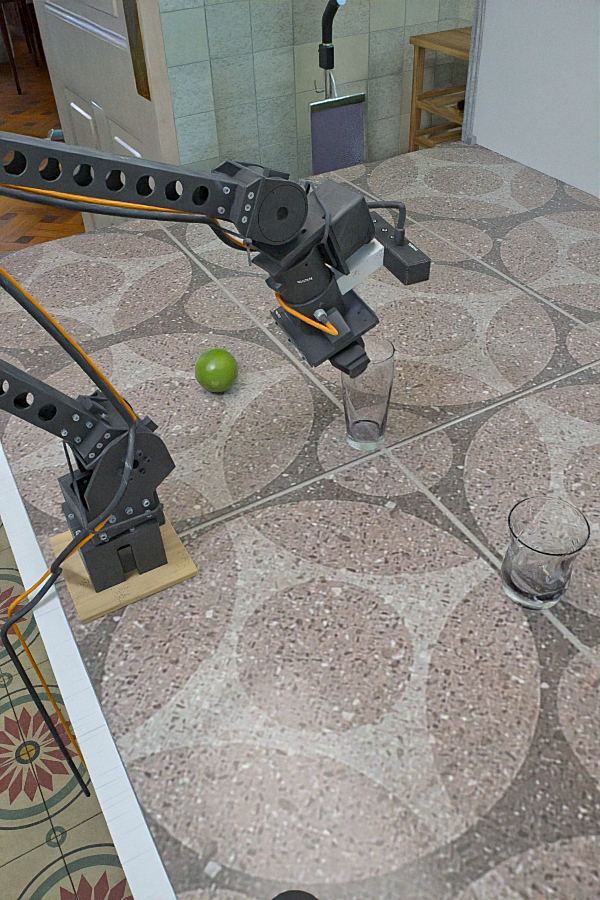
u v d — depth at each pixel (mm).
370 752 657
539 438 973
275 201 667
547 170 1661
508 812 612
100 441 689
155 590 797
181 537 862
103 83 1731
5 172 529
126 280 1345
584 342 1142
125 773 652
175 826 613
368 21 2427
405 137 2773
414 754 654
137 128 1636
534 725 670
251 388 1079
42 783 1461
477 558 823
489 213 1514
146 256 1416
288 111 2465
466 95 1776
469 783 632
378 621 764
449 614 767
